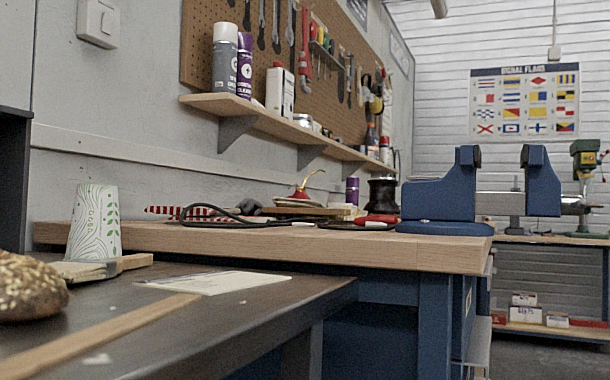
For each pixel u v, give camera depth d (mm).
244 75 1337
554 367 3059
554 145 4199
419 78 4628
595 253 4054
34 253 784
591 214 4081
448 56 4544
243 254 711
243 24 1514
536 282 4201
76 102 952
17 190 682
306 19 1851
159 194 1189
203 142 1362
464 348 719
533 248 4218
